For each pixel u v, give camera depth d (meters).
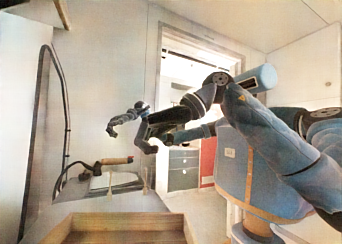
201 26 1.200
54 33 0.761
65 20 0.335
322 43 1.169
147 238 0.317
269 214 0.483
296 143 0.209
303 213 0.453
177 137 0.852
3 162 0.445
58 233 0.287
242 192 0.569
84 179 0.699
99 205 0.466
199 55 1.674
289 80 1.369
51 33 0.741
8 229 0.488
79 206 0.455
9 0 0.262
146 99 0.977
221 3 0.993
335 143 0.302
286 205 0.456
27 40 0.533
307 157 0.201
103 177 0.593
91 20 0.840
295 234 1.262
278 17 1.091
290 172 0.211
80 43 0.812
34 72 0.596
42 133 0.705
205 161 2.639
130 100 0.929
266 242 0.584
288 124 0.469
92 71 0.836
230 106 0.258
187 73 2.201
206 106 0.277
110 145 0.869
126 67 0.923
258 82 0.550
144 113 0.728
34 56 0.589
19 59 0.493
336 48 1.095
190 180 2.487
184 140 0.856
